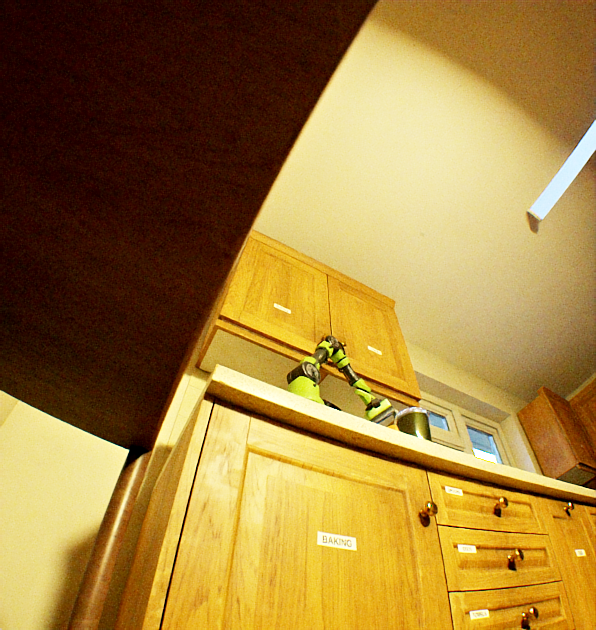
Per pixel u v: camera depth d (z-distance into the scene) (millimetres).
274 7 140
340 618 392
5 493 704
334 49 153
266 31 149
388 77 1479
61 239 231
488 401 2467
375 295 1971
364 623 396
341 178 1834
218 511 448
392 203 1898
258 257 1669
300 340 1327
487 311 2298
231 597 367
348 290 1863
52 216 219
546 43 1216
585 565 678
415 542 547
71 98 169
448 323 2385
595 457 2037
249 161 195
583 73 1261
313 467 586
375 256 2112
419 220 1945
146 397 335
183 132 185
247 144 189
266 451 566
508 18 1183
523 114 1485
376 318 1783
